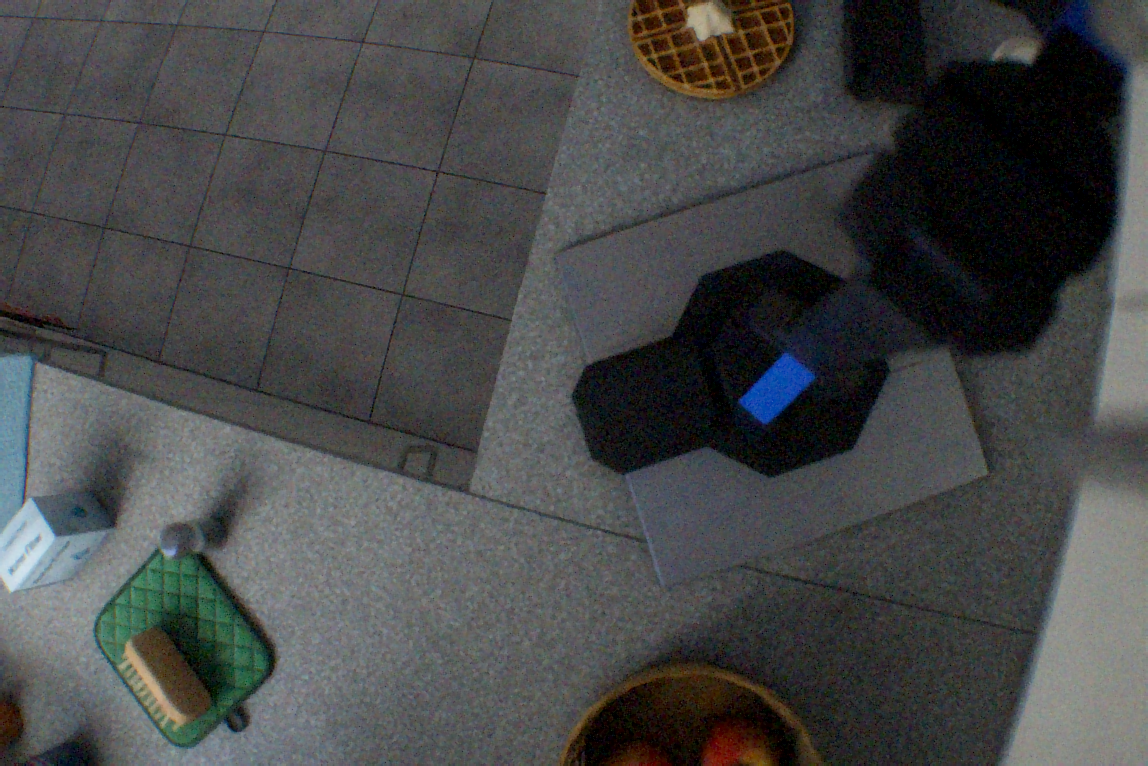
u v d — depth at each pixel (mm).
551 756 731
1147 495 126
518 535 747
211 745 761
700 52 744
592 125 766
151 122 1803
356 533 761
